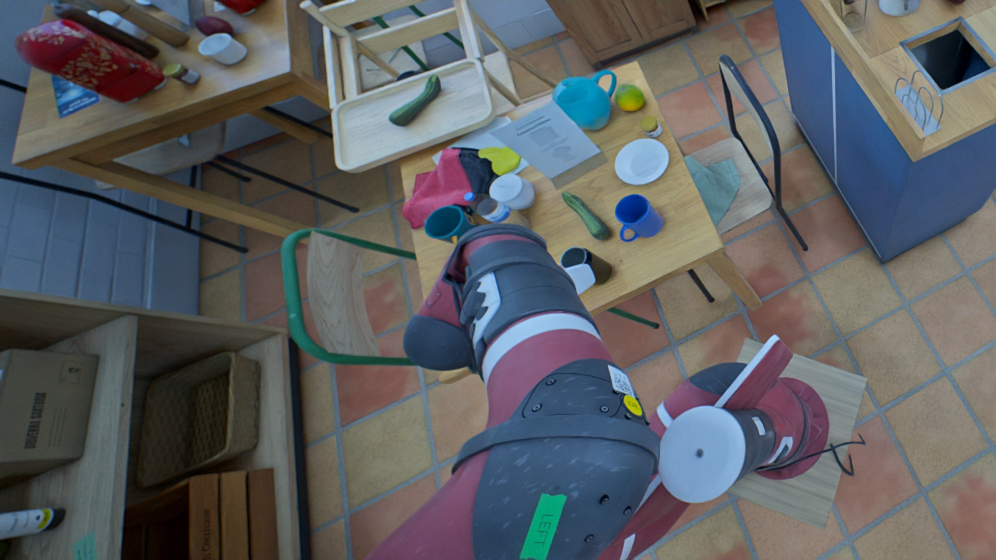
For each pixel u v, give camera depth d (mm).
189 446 1512
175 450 1484
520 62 1646
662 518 589
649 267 1079
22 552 1088
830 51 1211
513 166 1168
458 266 523
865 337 1742
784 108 2168
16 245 1429
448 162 1118
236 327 1548
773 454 619
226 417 1548
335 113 1190
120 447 1184
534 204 1145
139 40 1304
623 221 1050
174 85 1293
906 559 1463
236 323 1549
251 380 1572
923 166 1121
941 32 1182
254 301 1797
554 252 1094
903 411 1638
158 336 1428
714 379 659
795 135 2108
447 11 1408
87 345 1280
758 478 927
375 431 1611
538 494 251
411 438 1602
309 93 1403
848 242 1897
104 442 1182
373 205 1964
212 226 1924
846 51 1105
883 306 1789
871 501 1526
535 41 2335
